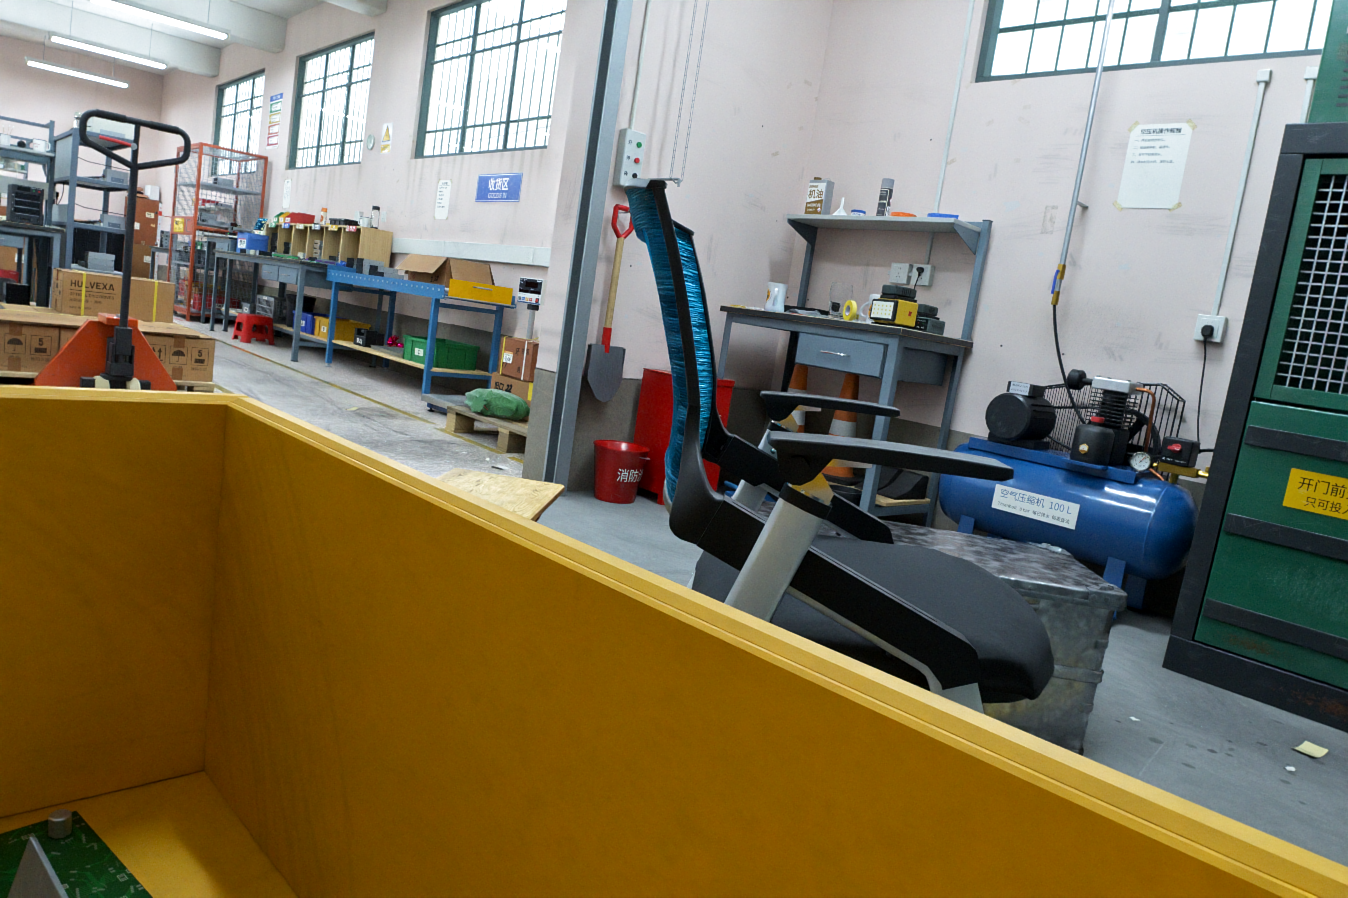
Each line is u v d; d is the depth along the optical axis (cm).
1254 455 226.5
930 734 13.9
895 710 14.4
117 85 1293.3
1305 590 217.7
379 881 26.4
